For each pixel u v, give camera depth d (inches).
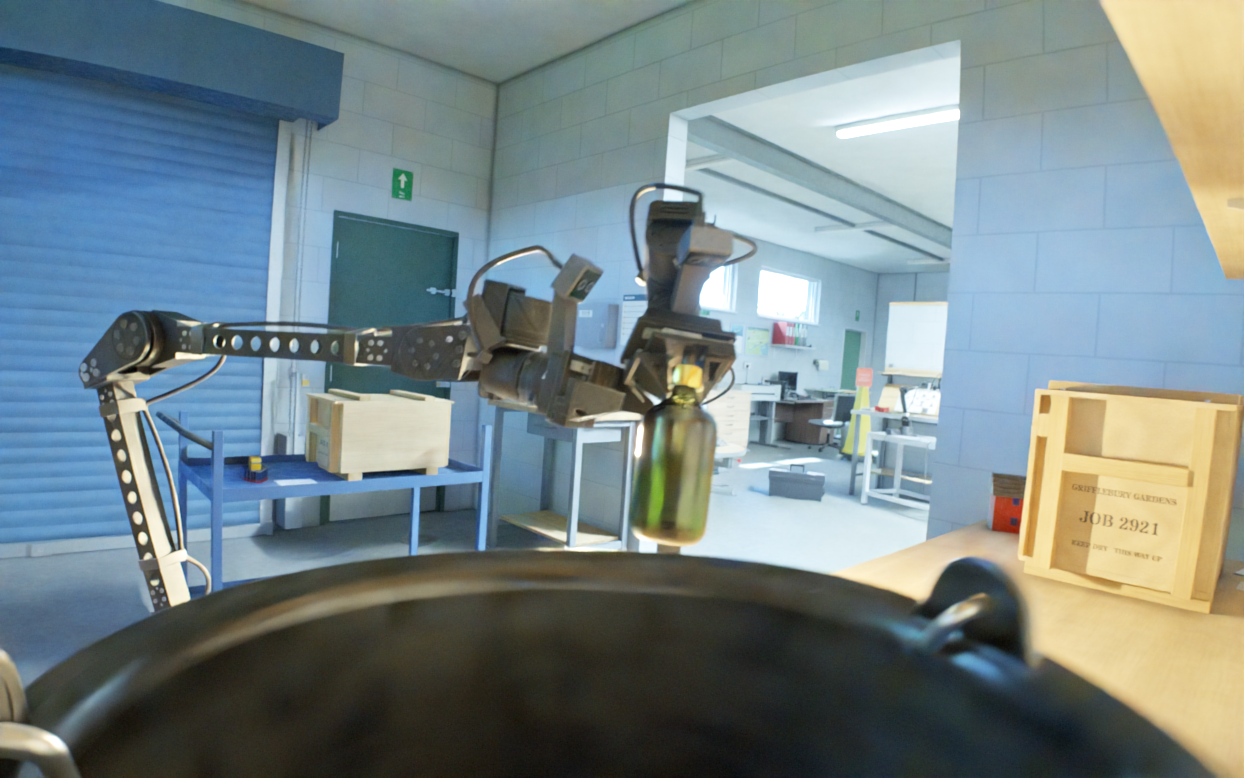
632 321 156.93
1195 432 39.98
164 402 146.78
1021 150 96.98
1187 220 81.36
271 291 159.99
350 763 10.27
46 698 5.95
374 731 10.65
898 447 259.66
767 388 405.69
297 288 166.74
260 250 157.75
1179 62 17.29
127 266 139.02
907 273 511.70
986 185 100.90
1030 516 48.41
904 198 296.49
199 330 31.04
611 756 12.28
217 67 136.87
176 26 130.36
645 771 12.21
